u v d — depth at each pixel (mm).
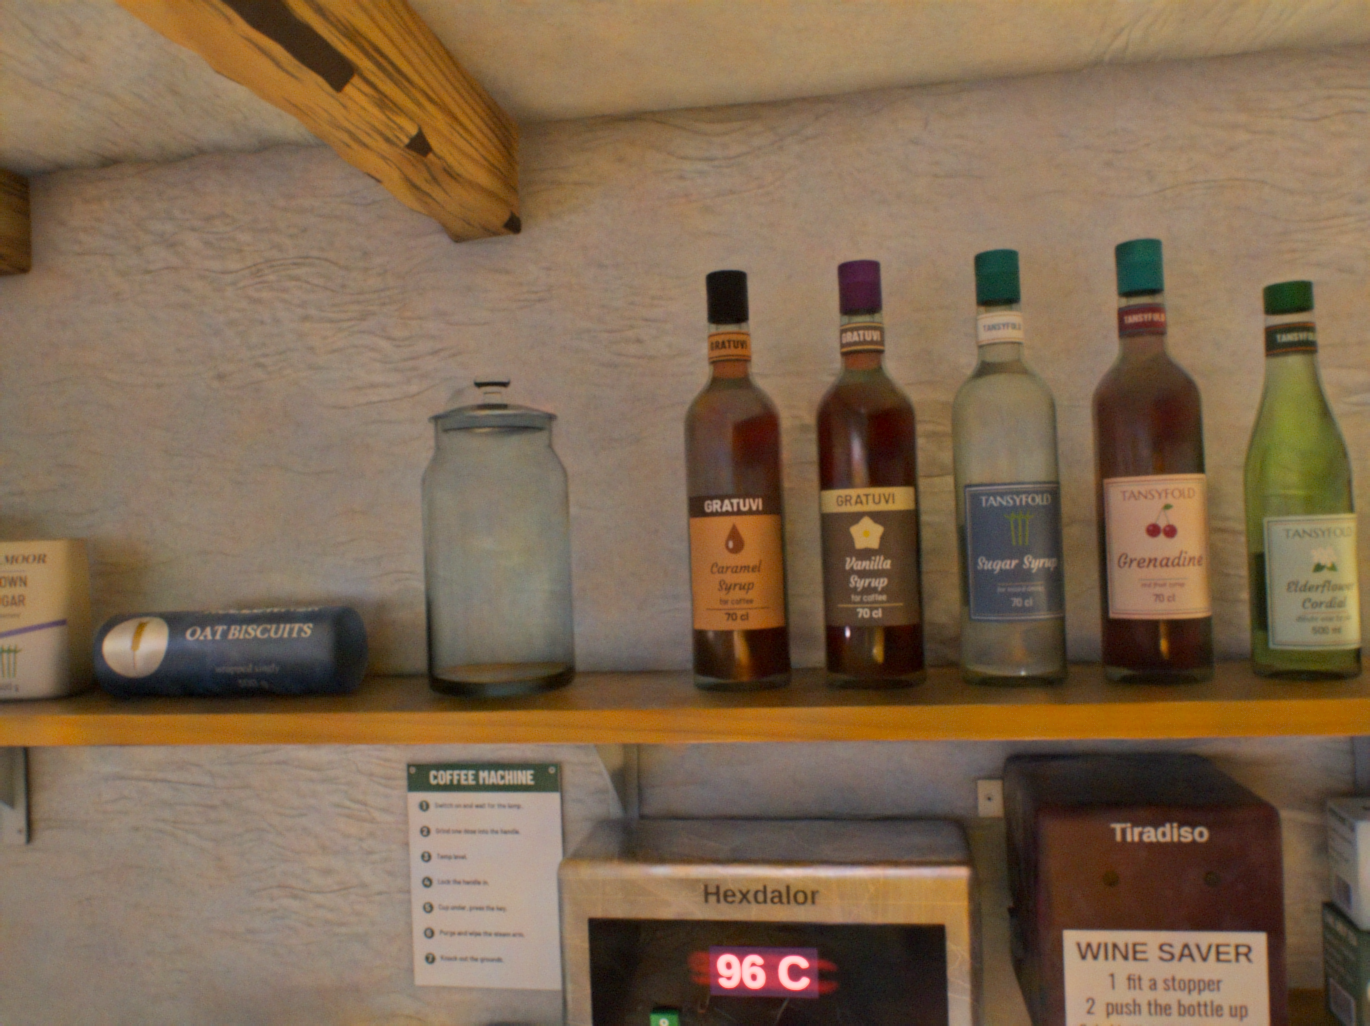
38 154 961
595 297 914
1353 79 825
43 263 1003
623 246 911
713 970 764
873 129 883
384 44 664
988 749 863
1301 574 701
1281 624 709
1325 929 776
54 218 1003
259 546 968
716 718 692
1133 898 679
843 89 878
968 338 869
